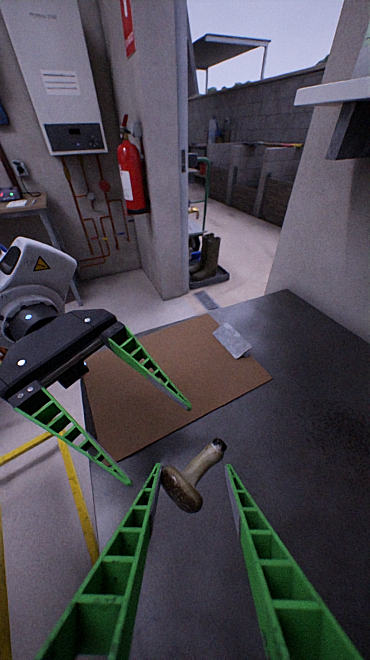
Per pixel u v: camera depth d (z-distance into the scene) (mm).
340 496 281
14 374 196
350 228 445
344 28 365
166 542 254
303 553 245
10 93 1440
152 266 2085
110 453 322
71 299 2145
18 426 1228
